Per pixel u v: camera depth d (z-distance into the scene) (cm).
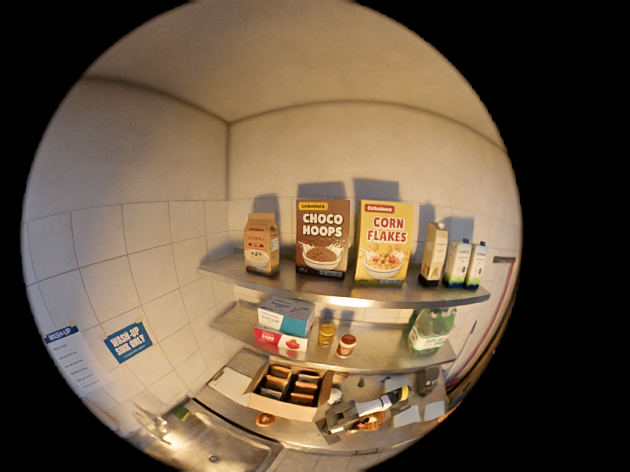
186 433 29.8
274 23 13.3
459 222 38.4
